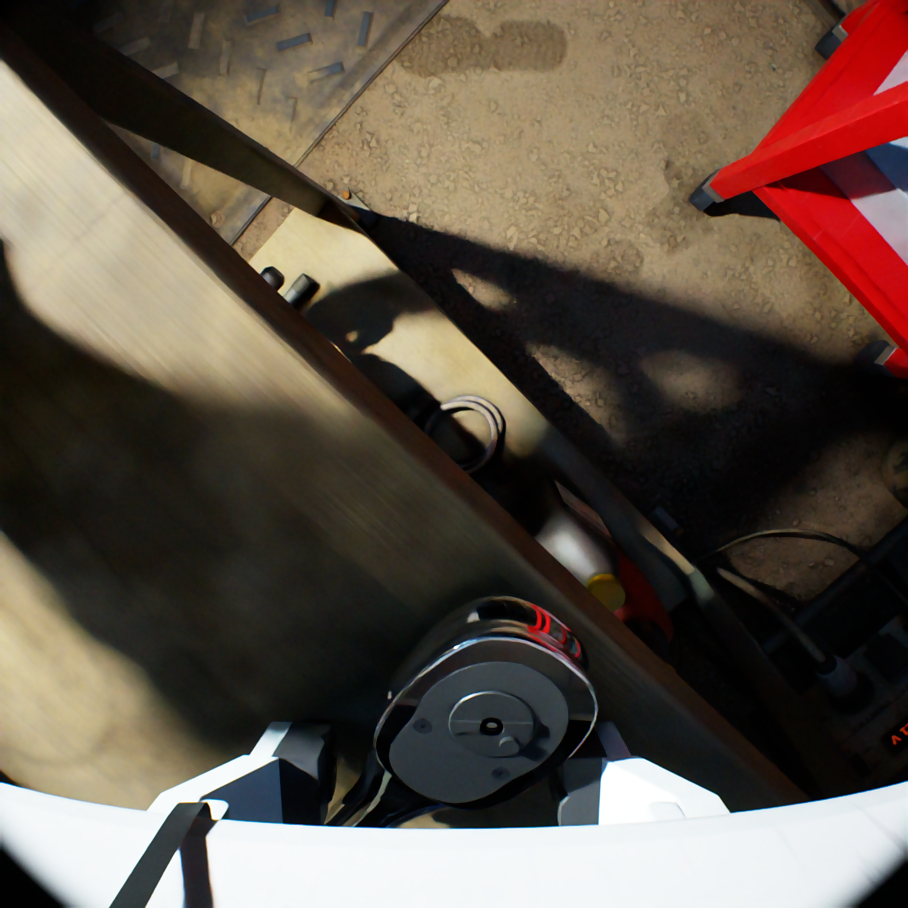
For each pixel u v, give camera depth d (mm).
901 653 740
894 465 917
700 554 1043
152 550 122
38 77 105
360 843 71
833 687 745
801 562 1042
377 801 110
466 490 125
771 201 713
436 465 122
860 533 1025
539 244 922
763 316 938
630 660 126
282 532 119
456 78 866
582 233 917
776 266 917
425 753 104
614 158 887
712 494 1015
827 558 1039
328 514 118
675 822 75
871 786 642
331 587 122
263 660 127
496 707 99
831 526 1023
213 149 410
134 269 107
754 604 1065
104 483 118
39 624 128
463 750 103
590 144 884
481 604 105
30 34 204
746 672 618
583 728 100
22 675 132
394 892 62
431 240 927
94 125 112
